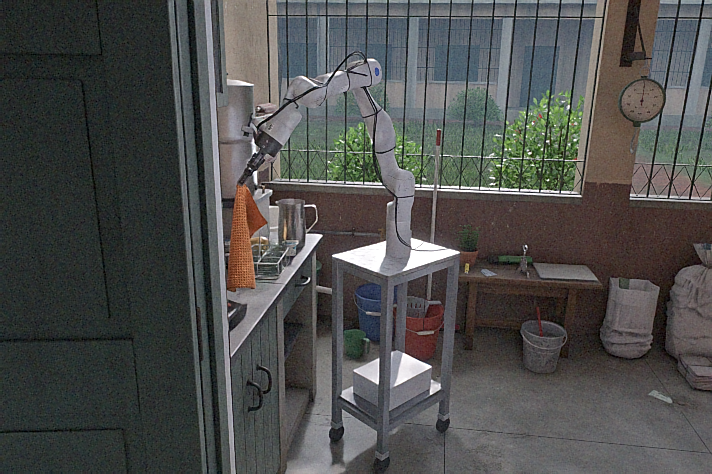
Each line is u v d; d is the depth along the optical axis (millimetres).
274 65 3379
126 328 939
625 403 2686
